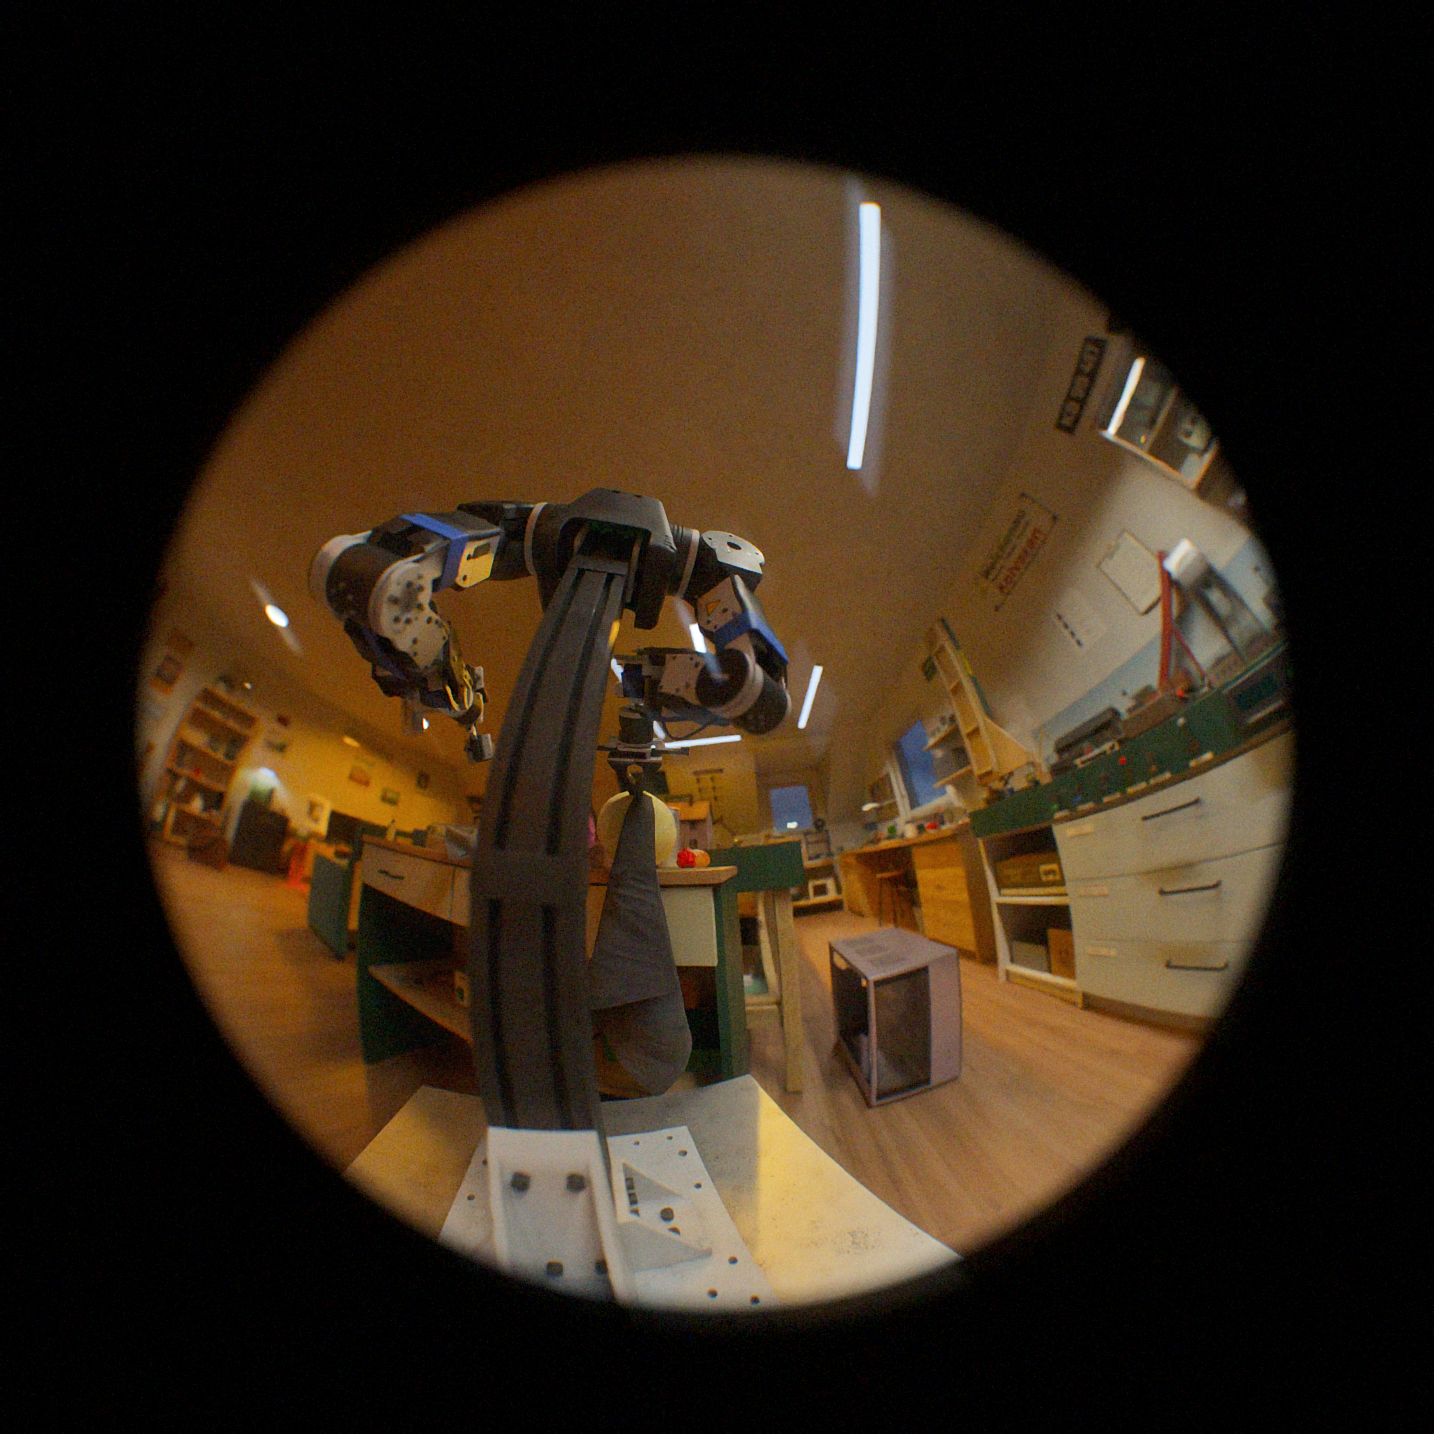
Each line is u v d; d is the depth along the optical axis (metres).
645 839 0.410
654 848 0.405
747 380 0.655
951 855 1.214
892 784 2.985
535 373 0.499
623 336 0.452
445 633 0.193
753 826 4.146
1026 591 0.964
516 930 0.104
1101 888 0.333
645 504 0.286
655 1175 0.074
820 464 0.983
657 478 1.041
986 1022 0.461
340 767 2.061
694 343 0.511
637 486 1.065
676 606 1.788
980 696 0.984
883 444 0.842
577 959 0.109
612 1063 0.335
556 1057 0.082
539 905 0.115
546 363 0.477
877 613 1.866
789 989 0.625
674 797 4.040
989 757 0.882
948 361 0.402
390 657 0.138
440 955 0.618
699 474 1.042
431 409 0.442
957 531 1.181
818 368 0.582
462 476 0.778
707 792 3.982
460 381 0.402
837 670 2.501
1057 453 0.432
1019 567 0.955
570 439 0.799
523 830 0.129
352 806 2.169
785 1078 0.507
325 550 0.066
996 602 1.207
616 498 0.274
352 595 0.086
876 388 0.613
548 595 0.269
